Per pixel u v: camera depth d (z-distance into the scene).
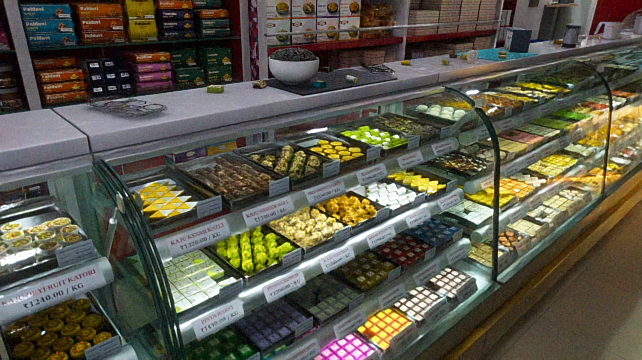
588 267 2.764
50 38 1.927
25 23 1.851
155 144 0.994
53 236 0.862
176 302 1.018
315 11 2.704
